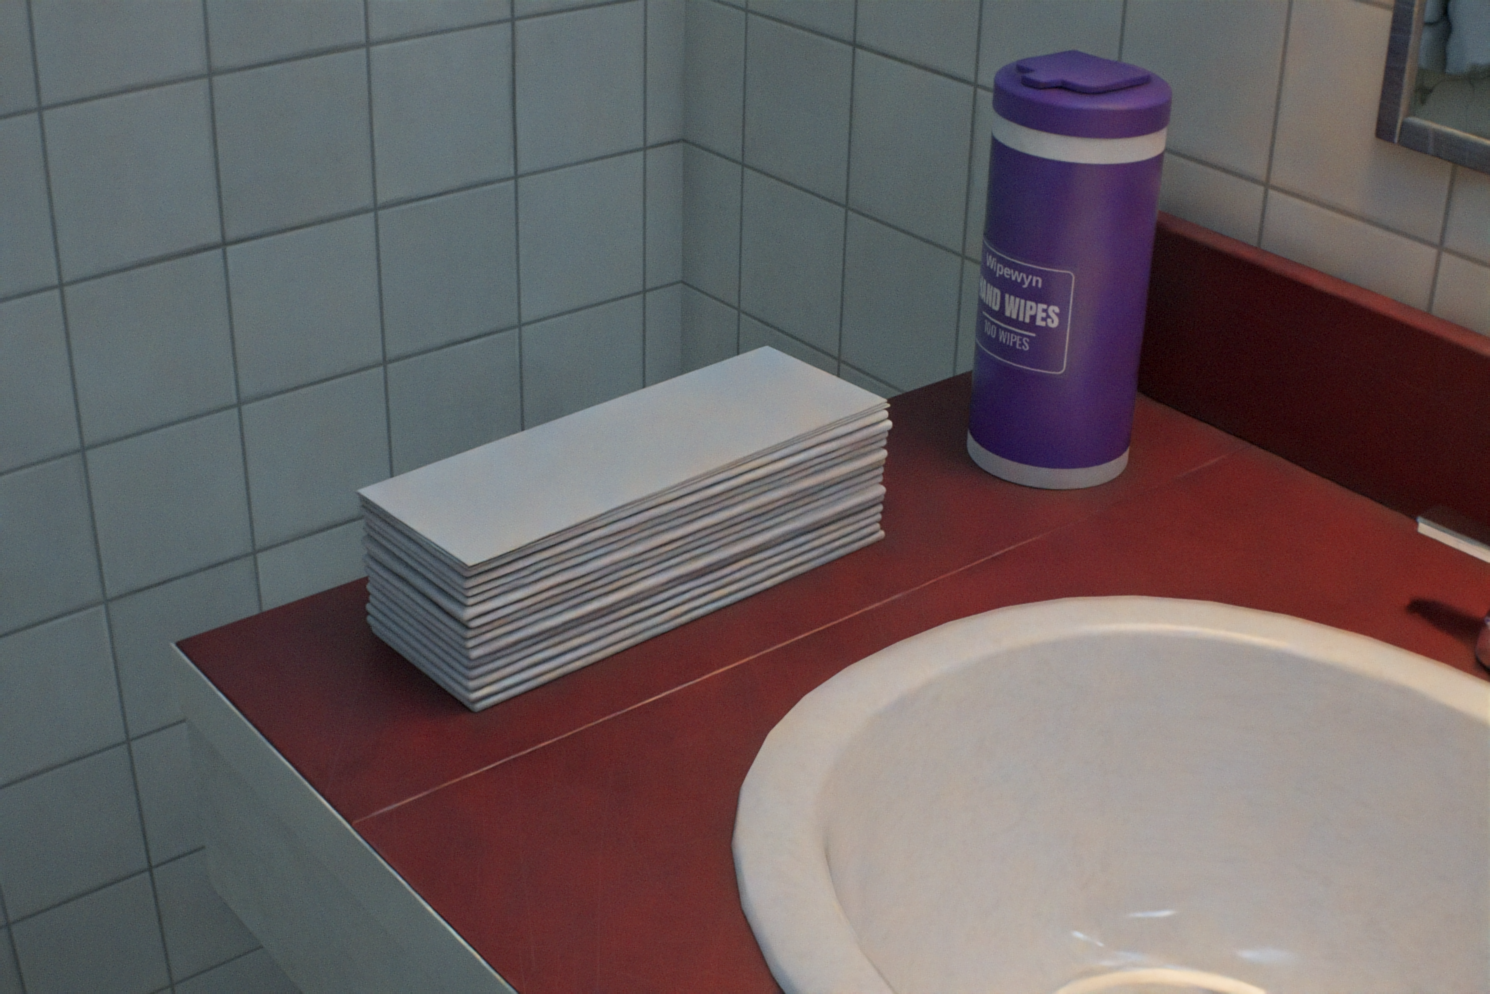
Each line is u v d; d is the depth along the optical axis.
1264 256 0.996
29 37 1.045
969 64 1.142
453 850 0.706
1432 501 0.944
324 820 0.734
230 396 1.222
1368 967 0.841
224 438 1.231
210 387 1.210
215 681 0.798
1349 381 0.965
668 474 0.822
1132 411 0.981
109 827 1.283
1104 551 0.920
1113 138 0.890
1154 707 0.857
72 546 1.186
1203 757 0.862
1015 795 0.856
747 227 1.354
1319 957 0.853
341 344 1.263
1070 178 0.899
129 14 1.079
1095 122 0.884
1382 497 0.968
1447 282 0.928
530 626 0.791
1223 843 0.870
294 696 0.791
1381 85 0.925
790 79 1.273
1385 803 0.828
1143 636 0.846
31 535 1.164
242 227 1.182
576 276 1.369
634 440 0.850
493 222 1.305
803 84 1.265
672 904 0.684
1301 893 0.858
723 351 1.418
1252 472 0.999
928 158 1.193
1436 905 0.819
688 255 1.419
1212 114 1.013
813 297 1.319
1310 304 0.970
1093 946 0.871
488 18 1.240
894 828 0.810
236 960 1.401
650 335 1.435
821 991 0.635
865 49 1.209
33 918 1.268
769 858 0.695
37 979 1.288
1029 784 0.859
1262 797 0.859
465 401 1.347
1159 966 0.867
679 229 1.414
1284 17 0.958
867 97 1.220
